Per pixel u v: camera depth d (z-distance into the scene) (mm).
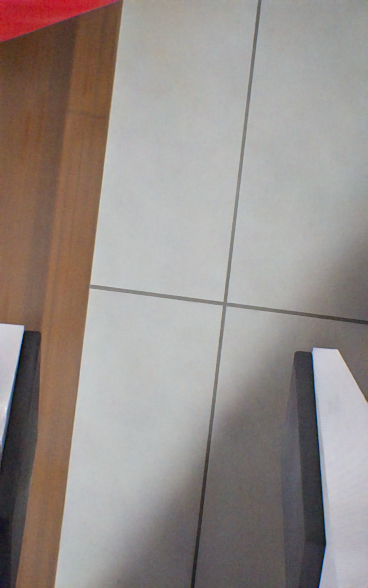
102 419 1712
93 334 1706
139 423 1729
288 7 1787
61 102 561
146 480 1733
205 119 1751
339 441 176
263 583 1789
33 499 560
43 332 561
